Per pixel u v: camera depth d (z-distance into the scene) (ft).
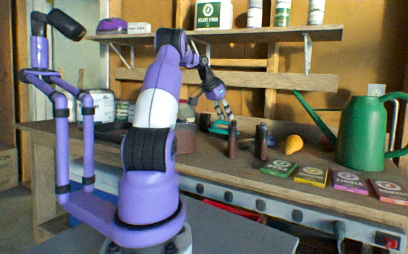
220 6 3.429
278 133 3.654
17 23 6.670
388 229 1.723
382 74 3.357
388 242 1.669
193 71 4.238
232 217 1.748
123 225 1.084
